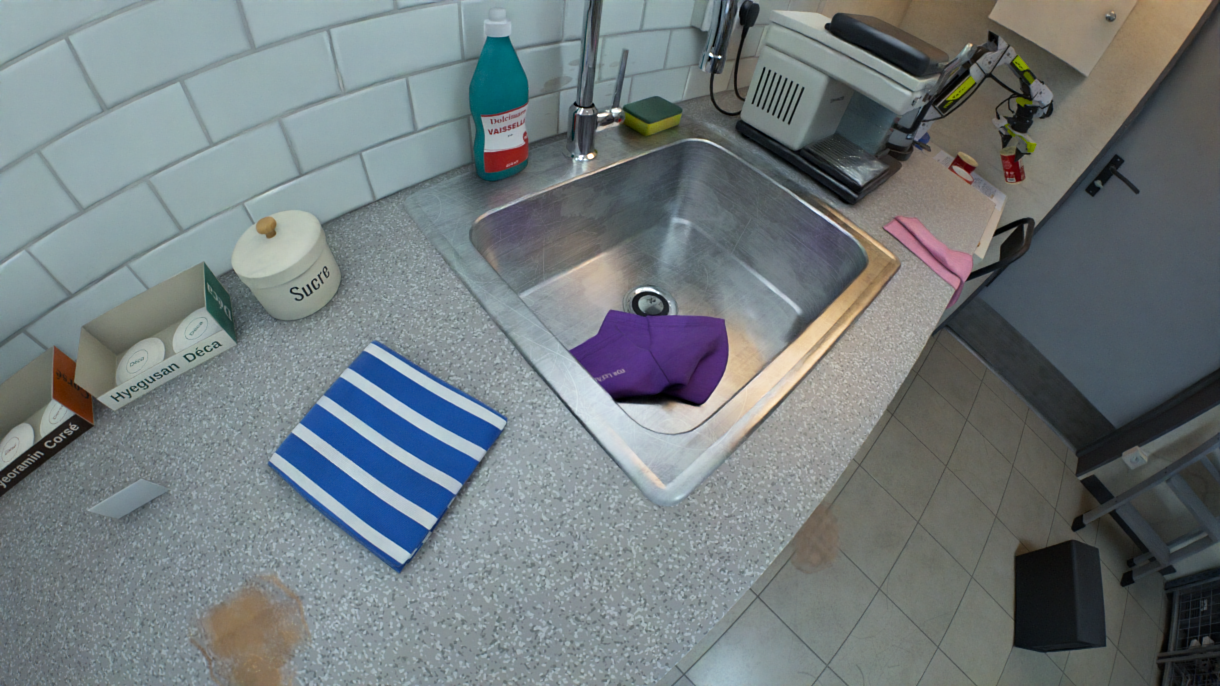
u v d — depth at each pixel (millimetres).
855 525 1206
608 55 599
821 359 445
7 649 143
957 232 664
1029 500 1286
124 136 253
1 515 202
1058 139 1001
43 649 159
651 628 279
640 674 258
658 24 610
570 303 671
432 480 315
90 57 192
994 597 1058
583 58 497
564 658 260
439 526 305
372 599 264
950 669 924
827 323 476
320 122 395
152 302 336
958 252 621
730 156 688
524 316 432
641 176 681
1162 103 738
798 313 717
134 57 221
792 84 600
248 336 378
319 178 439
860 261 581
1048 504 1277
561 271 703
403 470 319
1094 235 1111
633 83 677
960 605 1047
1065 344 1356
